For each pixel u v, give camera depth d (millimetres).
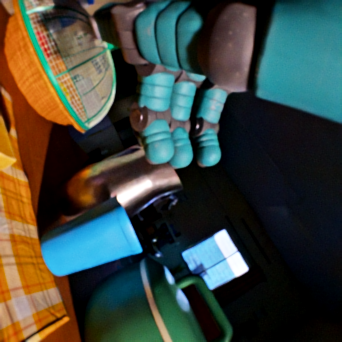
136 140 3559
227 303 3795
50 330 149
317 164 2307
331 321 3037
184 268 4191
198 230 4587
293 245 3574
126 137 3568
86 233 201
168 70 85
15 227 179
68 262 196
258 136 3235
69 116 361
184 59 52
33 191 252
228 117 3846
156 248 2616
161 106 91
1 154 163
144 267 230
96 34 73
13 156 181
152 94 88
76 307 212
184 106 106
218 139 4717
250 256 4179
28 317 134
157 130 93
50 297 177
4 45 330
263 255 4240
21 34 288
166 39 50
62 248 194
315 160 2313
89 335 177
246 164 4020
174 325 171
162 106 92
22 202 213
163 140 93
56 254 192
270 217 4005
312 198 2628
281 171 3062
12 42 293
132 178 327
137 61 65
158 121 93
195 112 118
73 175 336
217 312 237
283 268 4079
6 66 310
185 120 113
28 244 188
